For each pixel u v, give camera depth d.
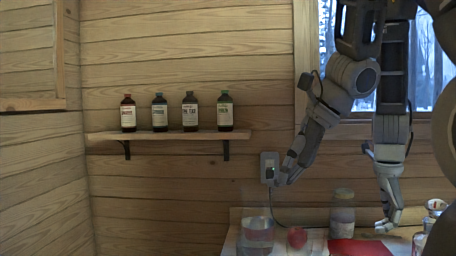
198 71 1.115
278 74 1.082
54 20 0.981
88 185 1.228
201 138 1.009
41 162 0.947
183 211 1.189
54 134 1.016
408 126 0.545
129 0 1.112
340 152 1.089
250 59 1.087
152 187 1.193
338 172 1.099
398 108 0.550
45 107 0.943
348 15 0.424
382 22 0.413
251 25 1.071
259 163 1.130
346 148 1.085
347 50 0.444
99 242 1.258
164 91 1.139
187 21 1.096
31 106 0.878
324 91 0.481
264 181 1.081
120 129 1.179
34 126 0.915
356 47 0.423
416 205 1.077
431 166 1.053
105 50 1.147
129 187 1.206
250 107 1.108
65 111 1.084
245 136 0.991
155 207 1.202
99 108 1.180
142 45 1.127
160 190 1.190
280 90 1.088
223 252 0.928
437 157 0.221
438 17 0.222
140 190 1.201
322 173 1.106
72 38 1.107
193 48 1.106
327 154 1.099
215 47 1.096
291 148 0.495
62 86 1.031
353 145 1.080
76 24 1.127
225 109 1.020
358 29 0.408
